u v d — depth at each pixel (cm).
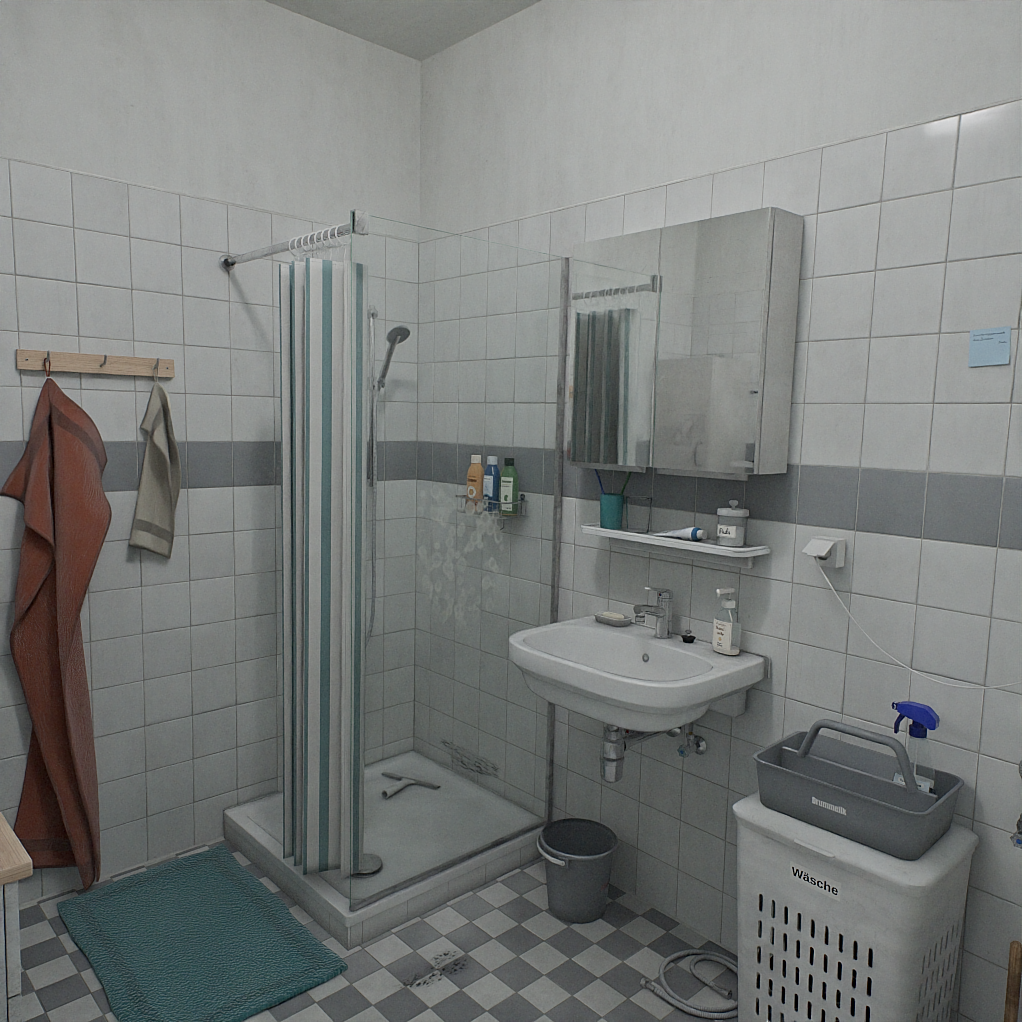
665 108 229.3
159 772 267.3
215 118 258.9
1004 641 174.8
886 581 191.9
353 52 288.3
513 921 240.5
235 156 264.2
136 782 262.7
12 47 221.8
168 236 252.2
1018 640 172.8
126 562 253.5
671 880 243.7
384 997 208.5
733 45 213.0
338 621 227.4
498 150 279.4
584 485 259.1
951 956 176.1
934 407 181.9
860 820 168.9
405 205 308.8
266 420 279.5
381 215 302.3
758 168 209.1
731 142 215.0
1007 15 168.4
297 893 245.9
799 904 176.3
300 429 222.7
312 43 277.9
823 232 197.8
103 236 240.2
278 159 273.9
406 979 215.2
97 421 244.0
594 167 249.1
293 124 276.2
